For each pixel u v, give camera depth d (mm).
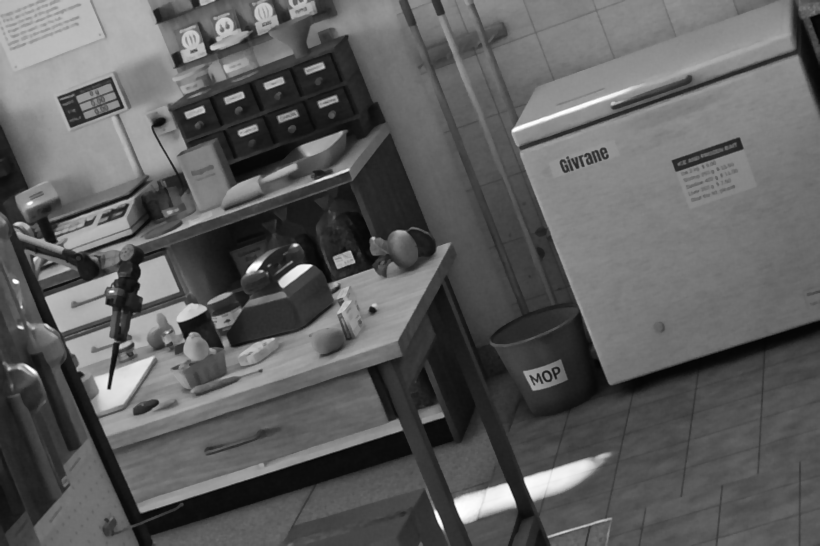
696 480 5504
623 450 5924
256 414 4544
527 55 6776
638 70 6303
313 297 4873
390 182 6738
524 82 6803
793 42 5973
